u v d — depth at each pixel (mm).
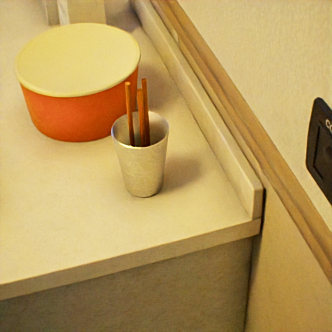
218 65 831
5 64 1065
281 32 632
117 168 875
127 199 833
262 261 849
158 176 816
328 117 561
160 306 892
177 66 969
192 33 897
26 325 834
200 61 890
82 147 908
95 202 831
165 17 1043
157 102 976
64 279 767
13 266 758
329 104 570
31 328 841
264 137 730
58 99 857
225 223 799
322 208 633
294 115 650
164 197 834
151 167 795
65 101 858
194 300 907
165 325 926
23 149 909
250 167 796
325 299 671
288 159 691
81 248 777
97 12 1043
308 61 590
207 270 872
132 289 850
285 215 735
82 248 776
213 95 894
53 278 760
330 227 624
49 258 766
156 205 824
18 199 838
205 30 862
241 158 808
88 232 795
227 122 863
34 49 930
